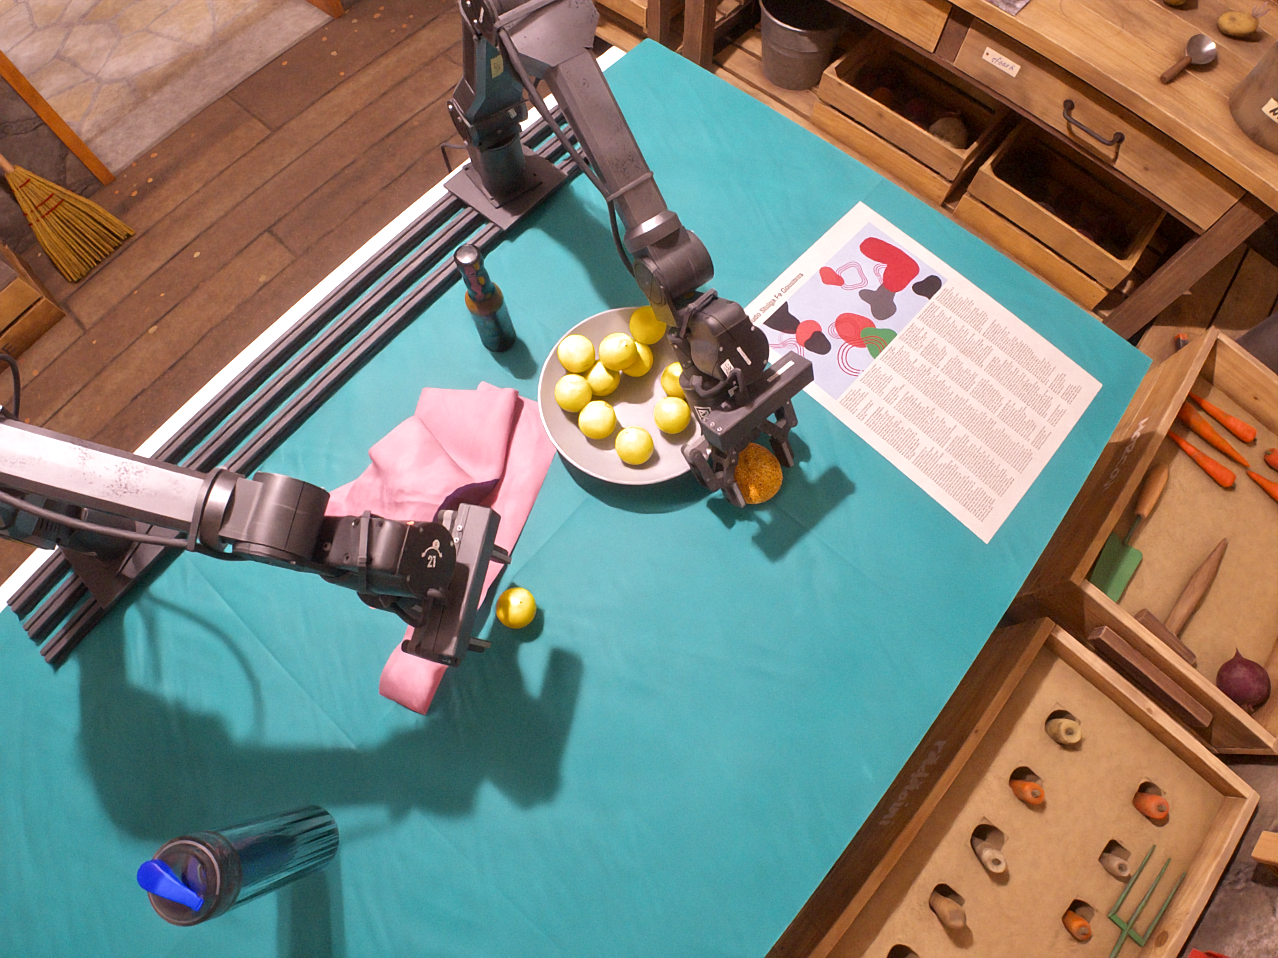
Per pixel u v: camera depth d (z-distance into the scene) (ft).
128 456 1.416
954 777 2.846
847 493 2.658
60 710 2.343
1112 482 3.509
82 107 7.127
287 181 6.648
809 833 2.241
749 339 2.019
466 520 1.854
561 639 2.465
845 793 2.285
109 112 7.076
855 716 2.374
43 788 2.243
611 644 2.460
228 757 2.306
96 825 2.208
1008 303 2.967
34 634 2.385
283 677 2.407
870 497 2.653
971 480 2.677
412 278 2.965
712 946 2.119
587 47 1.811
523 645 2.456
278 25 7.511
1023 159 5.547
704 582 2.538
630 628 2.479
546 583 2.534
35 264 6.345
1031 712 3.080
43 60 7.468
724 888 2.182
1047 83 3.839
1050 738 3.044
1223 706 2.929
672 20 6.595
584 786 2.294
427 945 2.112
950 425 2.758
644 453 2.556
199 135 6.903
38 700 2.353
